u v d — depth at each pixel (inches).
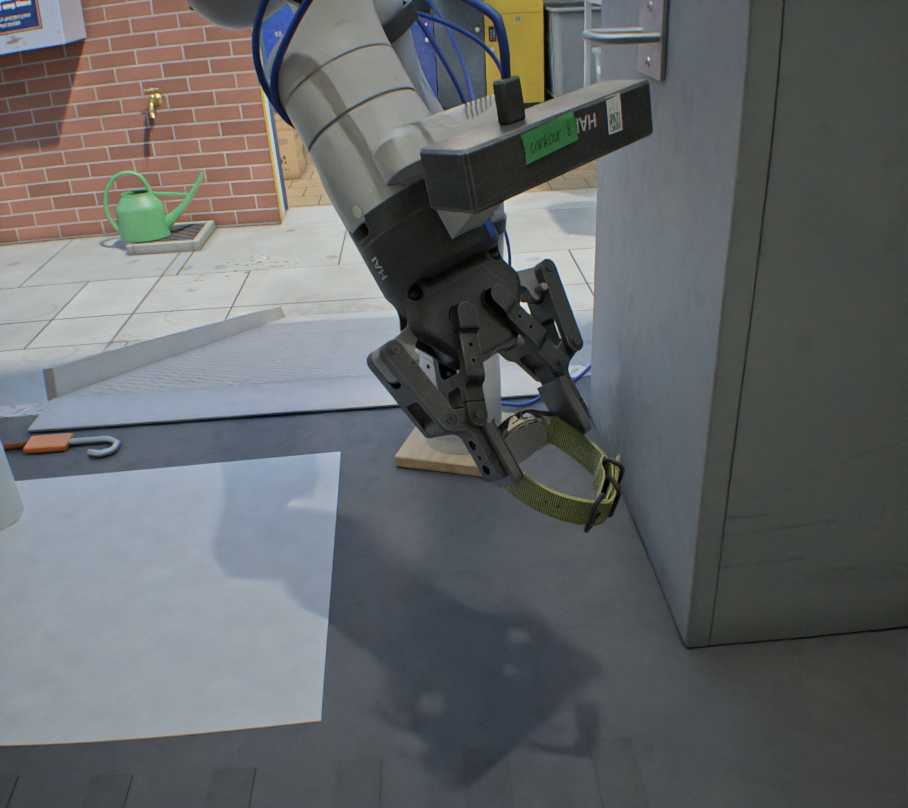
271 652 27.41
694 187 22.41
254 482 36.50
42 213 154.02
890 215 20.06
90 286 131.70
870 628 26.76
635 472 31.63
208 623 28.78
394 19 28.40
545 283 19.73
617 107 15.14
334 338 72.56
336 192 17.92
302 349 63.83
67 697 26.01
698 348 23.02
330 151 17.58
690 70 21.97
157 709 25.49
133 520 34.43
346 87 17.18
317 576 30.67
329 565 31.19
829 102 18.67
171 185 153.23
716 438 22.82
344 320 98.60
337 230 152.53
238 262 138.61
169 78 144.26
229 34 141.49
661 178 25.47
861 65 18.29
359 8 17.45
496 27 13.50
